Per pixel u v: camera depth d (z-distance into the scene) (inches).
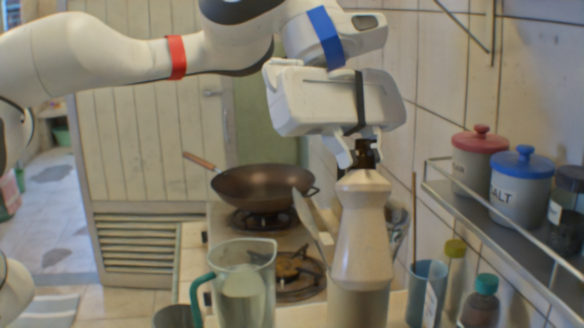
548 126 22.32
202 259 56.97
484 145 23.52
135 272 94.41
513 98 25.20
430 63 35.20
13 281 27.72
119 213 92.99
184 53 25.84
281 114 19.83
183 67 25.80
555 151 21.93
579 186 16.84
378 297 30.64
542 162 20.62
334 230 63.75
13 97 21.06
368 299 30.39
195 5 76.55
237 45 23.64
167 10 76.85
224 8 21.51
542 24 21.62
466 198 24.74
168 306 32.57
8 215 126.46
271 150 94.80
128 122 83.51
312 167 82.01
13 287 27.58
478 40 28.07
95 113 83.06
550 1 20.62
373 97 23.18
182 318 33.19
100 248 92.33
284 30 22.71
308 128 20.26
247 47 24.06
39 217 129.16
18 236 116.99
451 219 34.11
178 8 76.73
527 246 19.35
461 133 25.74
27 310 84.91
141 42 25.48
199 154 85.24
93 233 90.98
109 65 22.75
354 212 20.90
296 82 20.23
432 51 34.61
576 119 20.07
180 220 89.52
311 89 20.80
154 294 93.53
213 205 63.10
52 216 129.95
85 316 85.10
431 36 34.44
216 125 83.41
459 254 26.71
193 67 26.10
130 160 85.92
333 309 31.80
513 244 19.63
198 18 77.28
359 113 21.84
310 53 22.20
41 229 121.54
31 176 164.09
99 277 94.50
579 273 14.34
